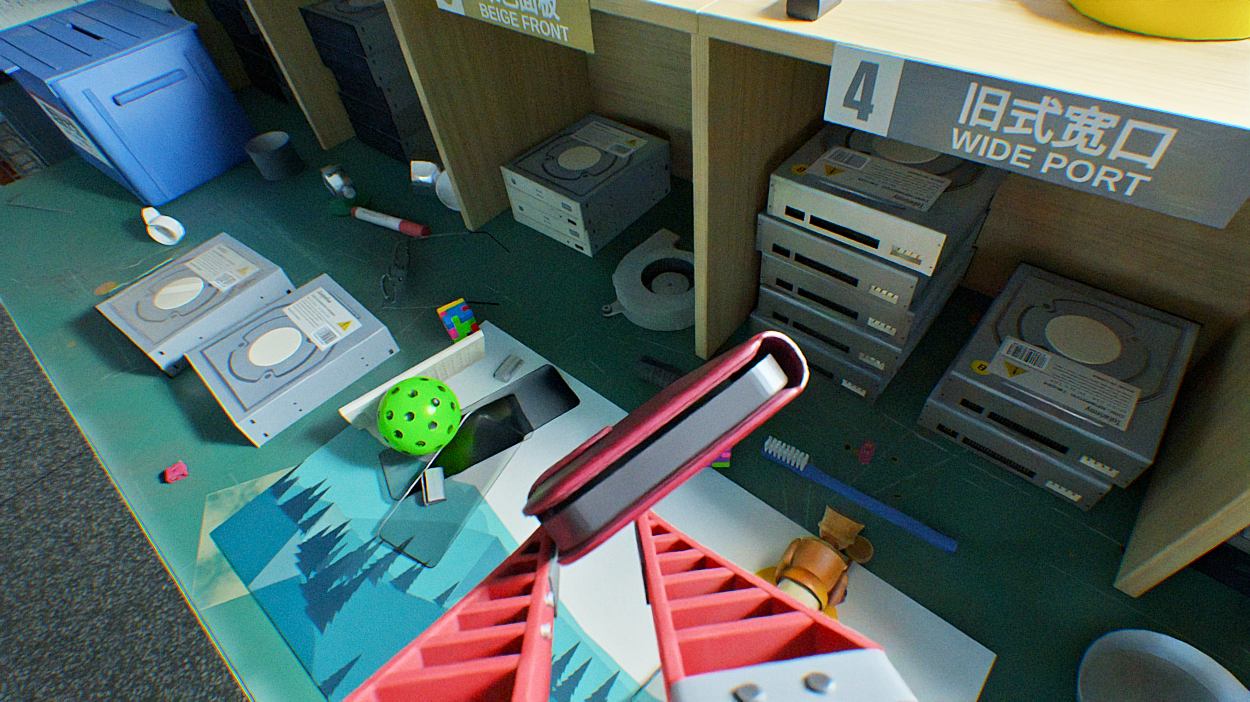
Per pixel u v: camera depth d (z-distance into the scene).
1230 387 0.452
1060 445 0.478
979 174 0.467
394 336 0.704
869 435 0.561
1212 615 0.437
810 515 0.514
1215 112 0.257
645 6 0.406
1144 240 0.530
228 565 0.531
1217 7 0.287
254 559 0.531
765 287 0.585
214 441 0.624
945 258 0.512
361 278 0.780
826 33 0.343
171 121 0.906
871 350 0.544
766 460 0.553
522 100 0.789
